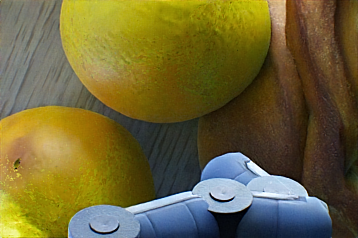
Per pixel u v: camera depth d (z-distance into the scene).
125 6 0.270
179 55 0.270
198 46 0.270
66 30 0.290
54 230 0.280
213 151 0.321
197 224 0.180
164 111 0.287
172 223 0.177
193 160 0.350
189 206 0.182
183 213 0.180
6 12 0.338
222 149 0.317
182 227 0.178
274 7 0.313
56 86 0.344
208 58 0.273
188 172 0.351
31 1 0.337
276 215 0.184
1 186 0.284
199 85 0.279
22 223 0.280
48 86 0.344
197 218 0.180
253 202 0.185
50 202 0.280
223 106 0.319
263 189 0.205
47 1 0.337
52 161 0.284
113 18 0.272
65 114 0.302
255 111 0.310
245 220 0.183
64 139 0.290
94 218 0.175
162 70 0.272
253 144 0.308
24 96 0.345
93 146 0.292
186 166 0.350
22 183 0.282
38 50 0.341
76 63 0.290
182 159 0.350
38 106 0.346
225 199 0.184
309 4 0.300
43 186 0.281
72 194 0.282
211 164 0.217
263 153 0.306
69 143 0.289
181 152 0.349
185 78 0.275
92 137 0.295
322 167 0.301
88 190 0.284
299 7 0.301
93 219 0.174
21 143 0.289
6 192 0.283
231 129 0.315
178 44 0.268
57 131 0.292
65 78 0.344
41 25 0.339
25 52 0.342
